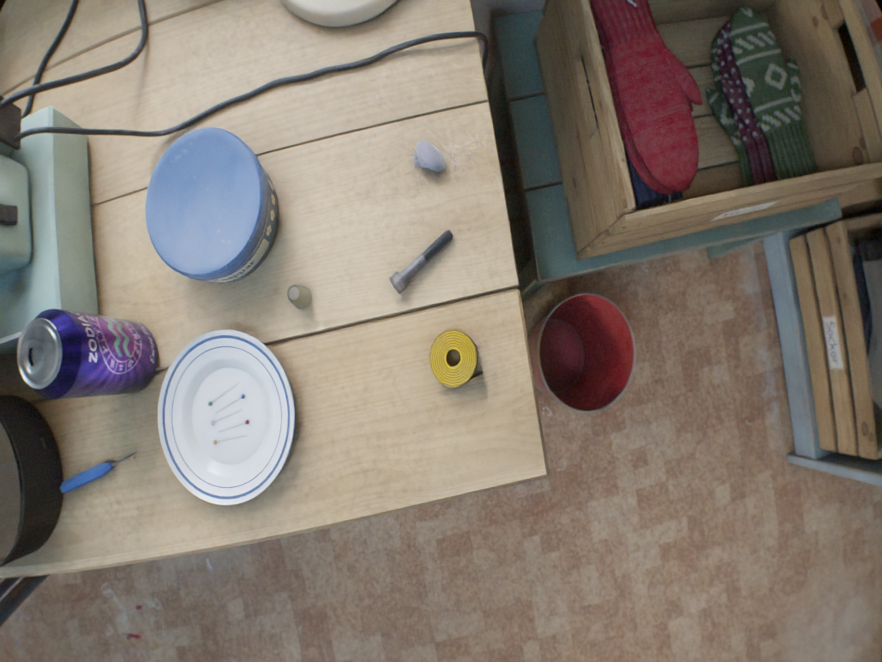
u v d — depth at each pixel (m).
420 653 1.138
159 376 0.425
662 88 0.612
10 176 0.339
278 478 0.421
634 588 1.143
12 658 1.133
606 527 1.149
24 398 0.424
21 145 0.370
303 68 0.435
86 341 0.325
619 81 0.617
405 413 0.423
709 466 1.154
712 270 1.172
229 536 0.419
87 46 0.437
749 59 0.692
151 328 0.426
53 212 0.370
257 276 0.428
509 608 1.142
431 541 1.149
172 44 0.437
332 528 1.150
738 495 1.151
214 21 0.437
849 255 0.877
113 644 1.138
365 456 0.422
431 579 1.145
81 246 0.403
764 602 1.140
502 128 1.079
